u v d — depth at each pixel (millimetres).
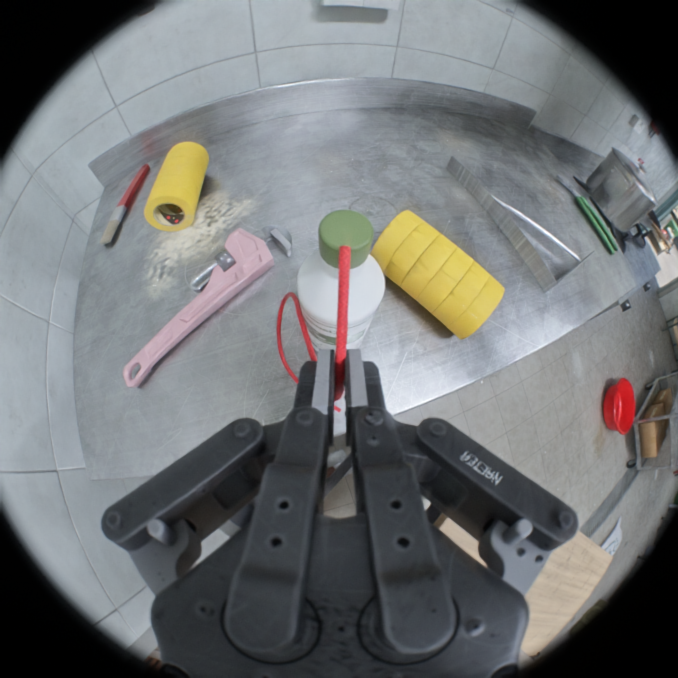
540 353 1196
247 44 252
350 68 366
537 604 144
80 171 312
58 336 339
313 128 399
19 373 207
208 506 57
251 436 69
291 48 289
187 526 51
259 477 74
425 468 71
